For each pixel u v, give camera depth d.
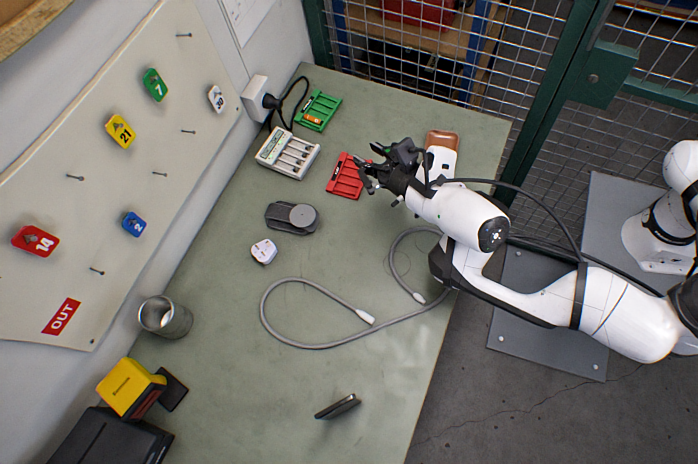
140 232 0.807
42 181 0.606
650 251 1.083
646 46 2.494
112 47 0.656
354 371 0.908
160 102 0.772
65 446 0.782
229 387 0.895
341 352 0.923
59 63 0.592
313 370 0.909
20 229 0.602
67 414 0.820
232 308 0.962
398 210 1.059
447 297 0.971
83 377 0.823
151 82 0.736
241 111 1.032
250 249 1.019
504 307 0.774
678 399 1.715
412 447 1.653
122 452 0.775
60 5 0.560
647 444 1.650
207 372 0.907
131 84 0.697
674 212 0.965
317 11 1.152
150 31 0.697
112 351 0.877
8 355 0.673
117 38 0.659
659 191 1.223
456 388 1.739
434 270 0.816
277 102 1.053
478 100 2.176
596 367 1.747
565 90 1.096
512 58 2.448
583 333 1.813
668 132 2.245
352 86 1.217
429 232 1.035
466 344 1.808
